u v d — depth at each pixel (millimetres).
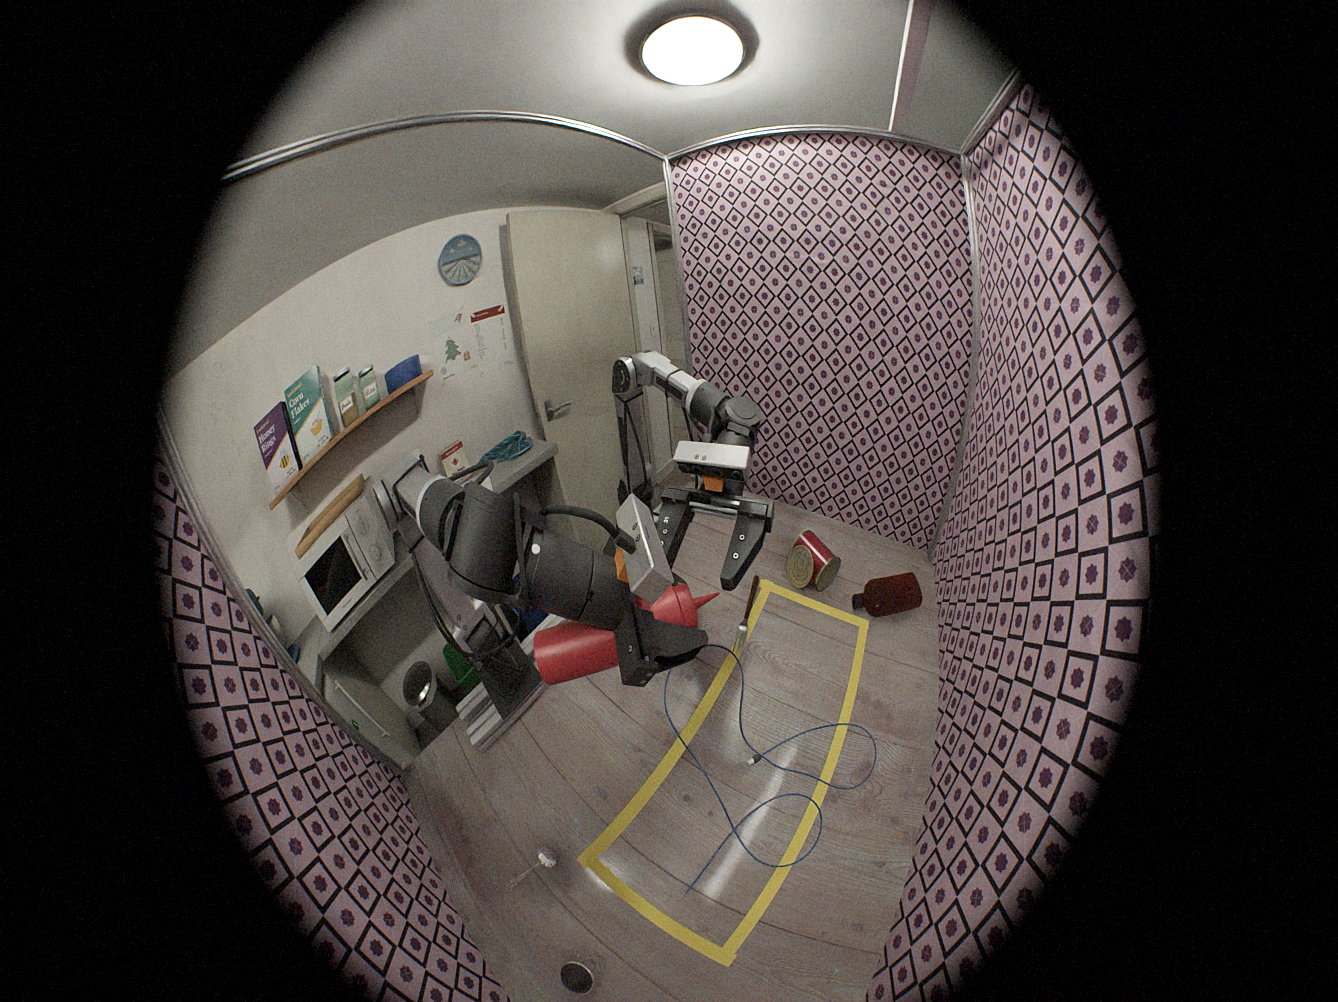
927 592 482
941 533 507
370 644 747
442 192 518
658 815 315
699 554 792
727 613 628
